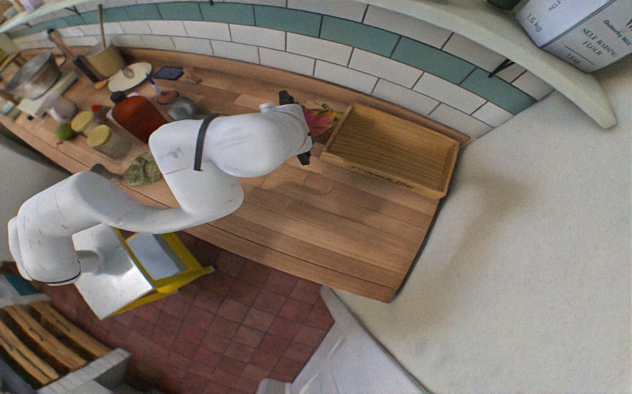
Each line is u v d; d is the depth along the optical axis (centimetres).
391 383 30.2
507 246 31.2
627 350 6.3
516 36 15.7
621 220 14.2
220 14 38.5
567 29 10.8
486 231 38.3
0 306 56.5
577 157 23.3
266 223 53.9
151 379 104.2
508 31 15.7
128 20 40.8
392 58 41.8
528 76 30.8
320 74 54.9
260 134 20.2
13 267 105.2
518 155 38.0
